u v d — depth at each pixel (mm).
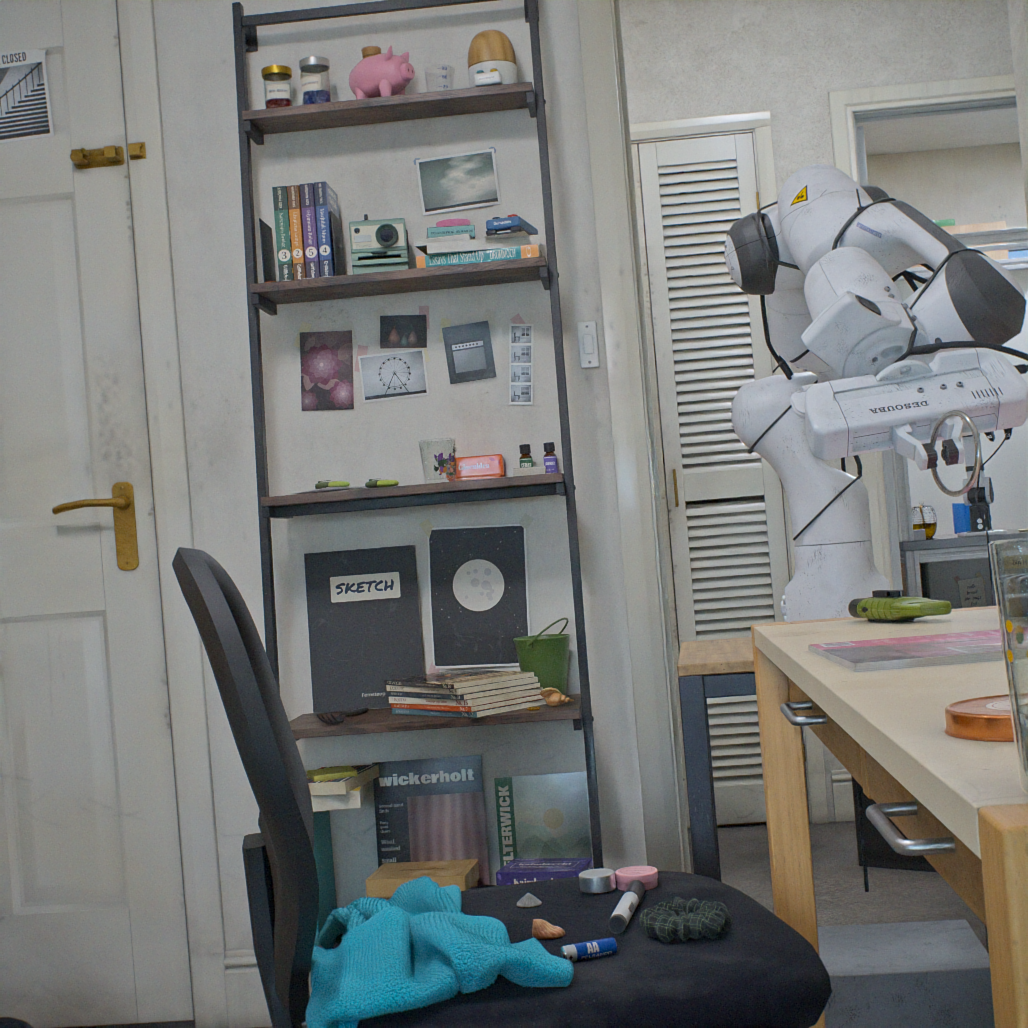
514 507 2758
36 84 2833
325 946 1555
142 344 2811
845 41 4227
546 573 2753
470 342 2763
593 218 2752
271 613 2601
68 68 2829
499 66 2658
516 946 1355
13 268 2836
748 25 4247
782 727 1705
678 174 4278
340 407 2779
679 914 1393
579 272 2753
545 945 1384
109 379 2818
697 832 1956
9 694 2837
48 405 2829
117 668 2812
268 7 2799
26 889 2830
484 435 2763
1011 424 1342
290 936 1270
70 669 2821
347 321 2783
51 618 2830
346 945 1329
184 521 2786
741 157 4246
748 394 2116
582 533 2749
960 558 4995
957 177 6387
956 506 5225
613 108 2739
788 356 2027
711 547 4261
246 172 2691
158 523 2794
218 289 2801
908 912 3199
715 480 4244
